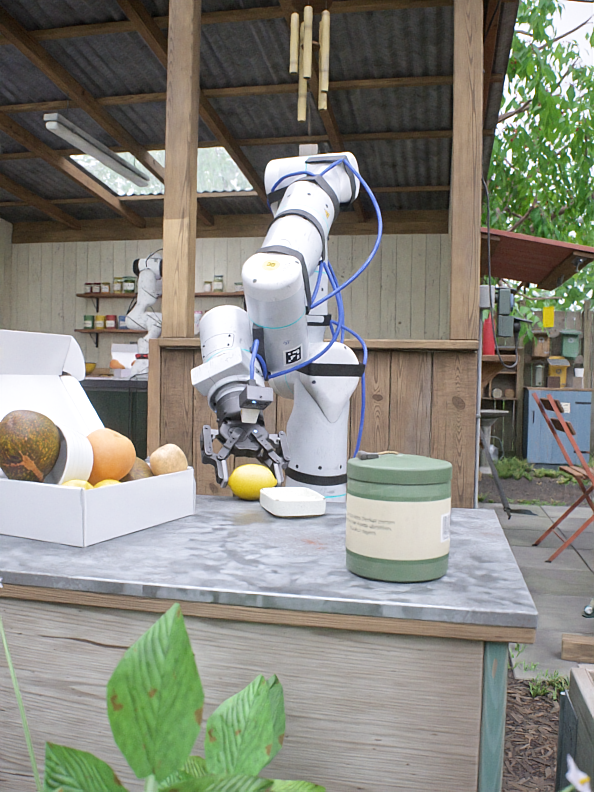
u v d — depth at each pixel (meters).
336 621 0.604
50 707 0.670
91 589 0.646
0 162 5.045
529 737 1.814
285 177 1.401
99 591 0.645
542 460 7.270
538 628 2.634
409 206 5.748
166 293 2.428
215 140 4.592
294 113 4.153
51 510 0.772
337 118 4.215
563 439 7.225
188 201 2.410
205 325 1.264
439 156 4.712
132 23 3.200
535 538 4.163
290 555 0.746
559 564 3.573
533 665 2.281
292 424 1.418
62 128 3.589
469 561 0.732
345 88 3.745
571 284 15.125
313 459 1.395
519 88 6.563
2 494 0.803
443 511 0.662
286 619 0.612
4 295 6.364
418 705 0.602
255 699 0.530
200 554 0.742
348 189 1.397
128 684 0.412
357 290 5.852
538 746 1.769
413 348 2.259
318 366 1.363
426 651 0.599
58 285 6.374
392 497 0.647
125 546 0.768
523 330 6.703
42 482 0.833
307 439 1.396
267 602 0.614
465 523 0.926
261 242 6.000
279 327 1.191
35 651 0.672
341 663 0.614
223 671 0.635
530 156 7.647
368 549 0.658
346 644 0.613
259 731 0.512
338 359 1.388
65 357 1.041
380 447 2.315
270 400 1.079
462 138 2.225
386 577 0.650
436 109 4.011
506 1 2.916
